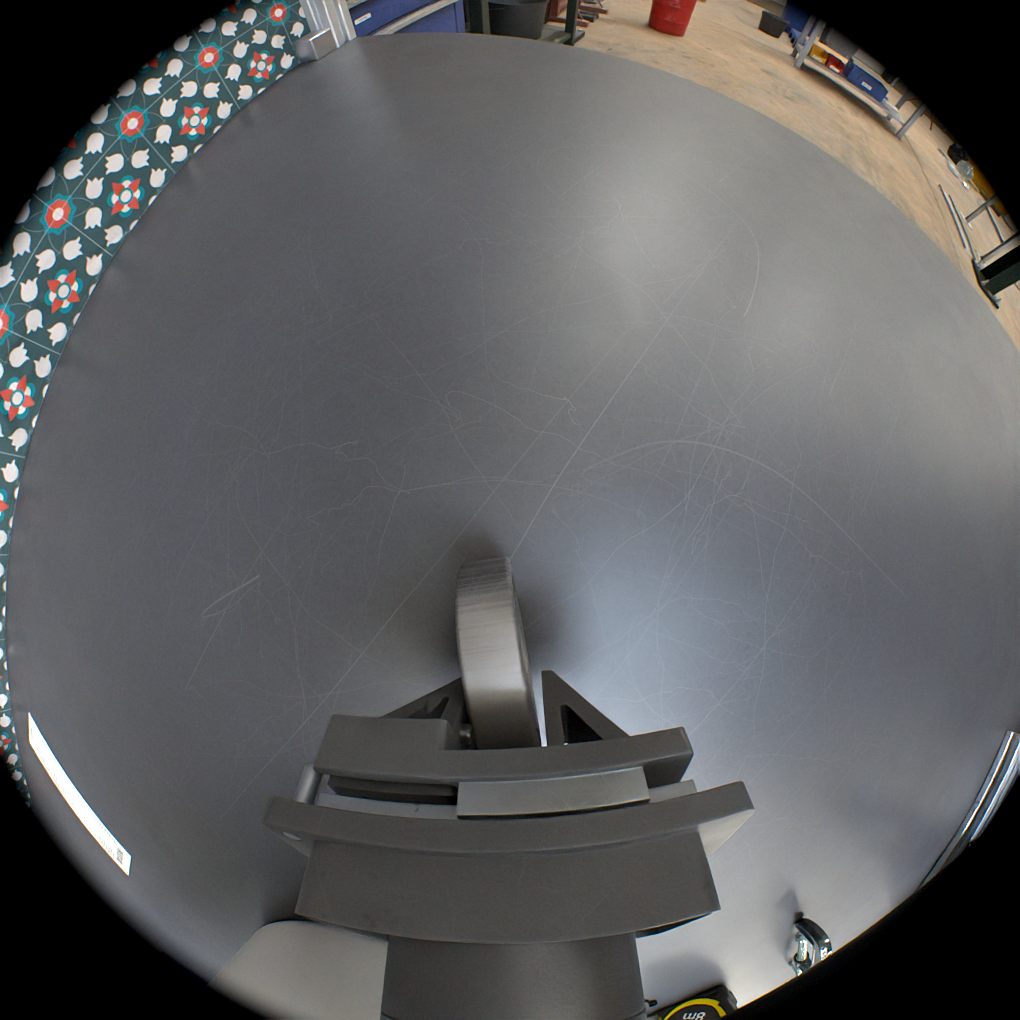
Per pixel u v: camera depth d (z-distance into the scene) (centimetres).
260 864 16.0
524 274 19.5
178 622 17.7
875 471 18.5
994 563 17.7
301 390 18.9
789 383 18.9
